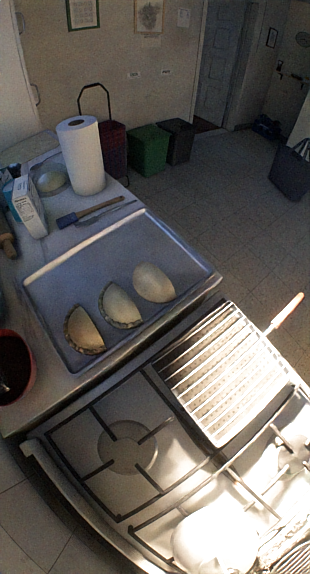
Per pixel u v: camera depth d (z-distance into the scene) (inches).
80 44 34.46
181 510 11.16
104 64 43.92
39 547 6.16
